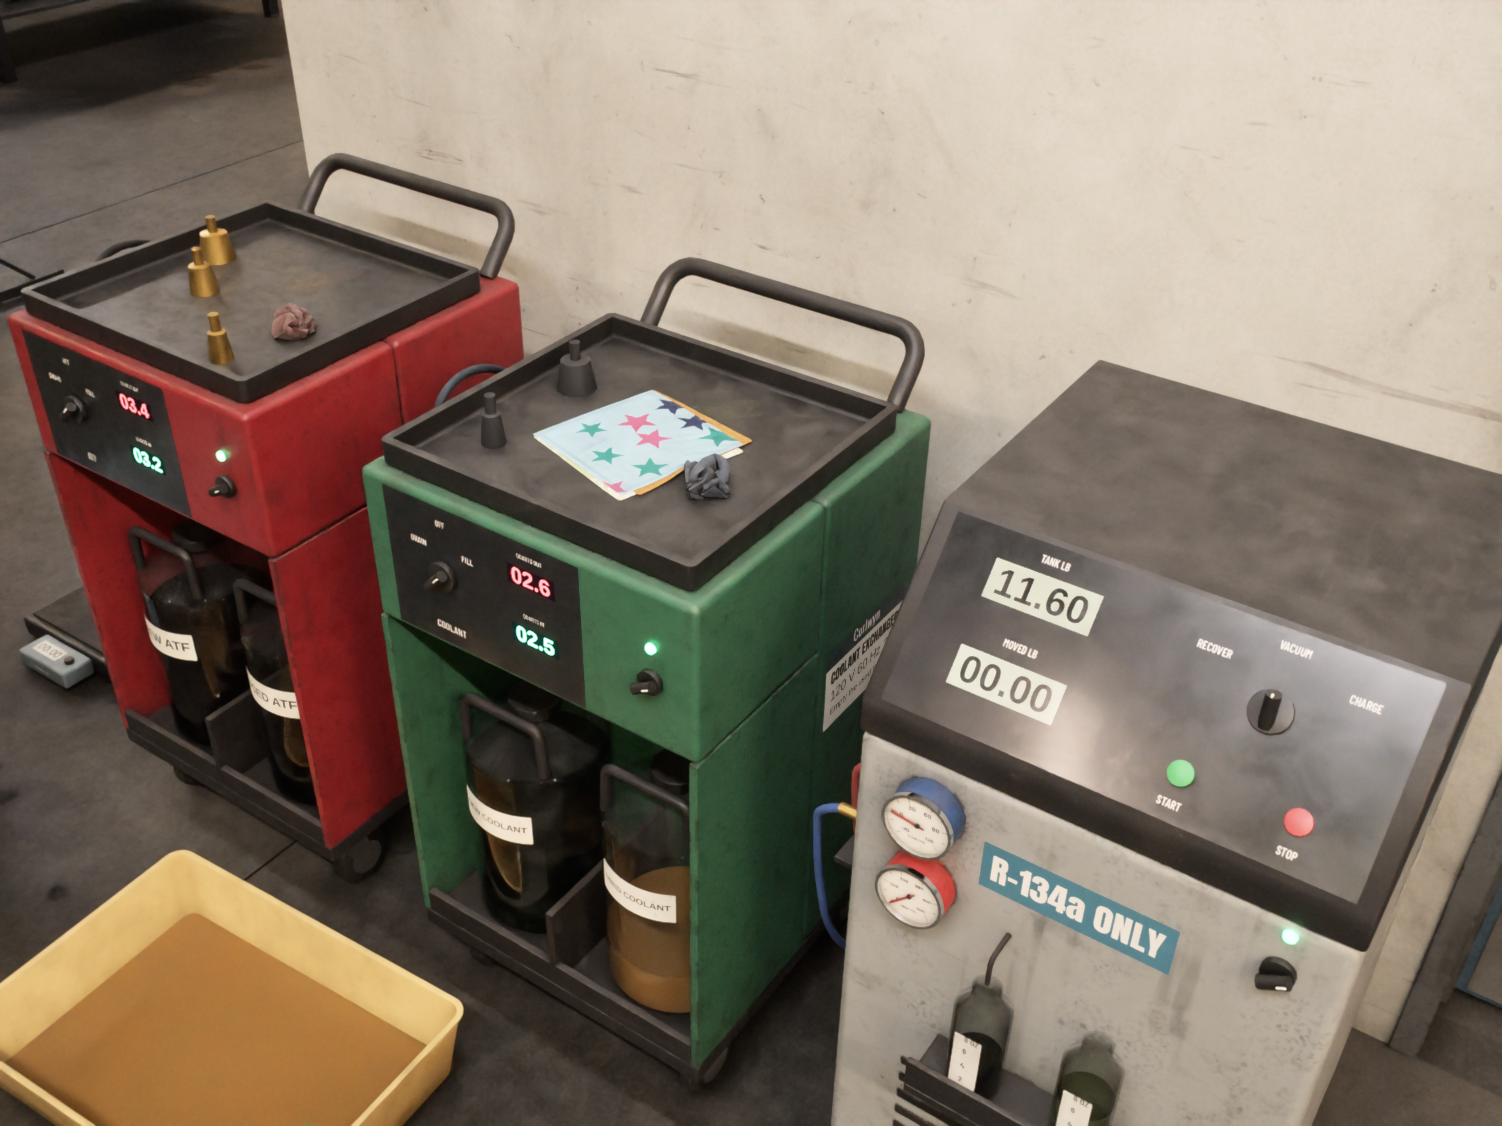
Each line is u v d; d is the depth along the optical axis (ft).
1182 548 4.596
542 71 7.458
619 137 7.376
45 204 15.928
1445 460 5.072
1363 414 5.887
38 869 8.083
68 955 7.180
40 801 8.512
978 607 4.686
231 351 6.449
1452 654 4.180
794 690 5.970
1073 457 5.043
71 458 7.112
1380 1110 6.999
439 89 7.923
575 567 5.315
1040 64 5.965
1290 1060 4.476
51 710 9.164
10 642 9.711
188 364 6.263
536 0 7.269
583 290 8.016
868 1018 5.591
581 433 5.978
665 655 5.263
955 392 6.946
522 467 5.771
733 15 6.671
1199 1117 4.818
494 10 7.450
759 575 5.359
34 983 7.048
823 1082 7.058
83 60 20.184
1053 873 4.669
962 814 4.760
